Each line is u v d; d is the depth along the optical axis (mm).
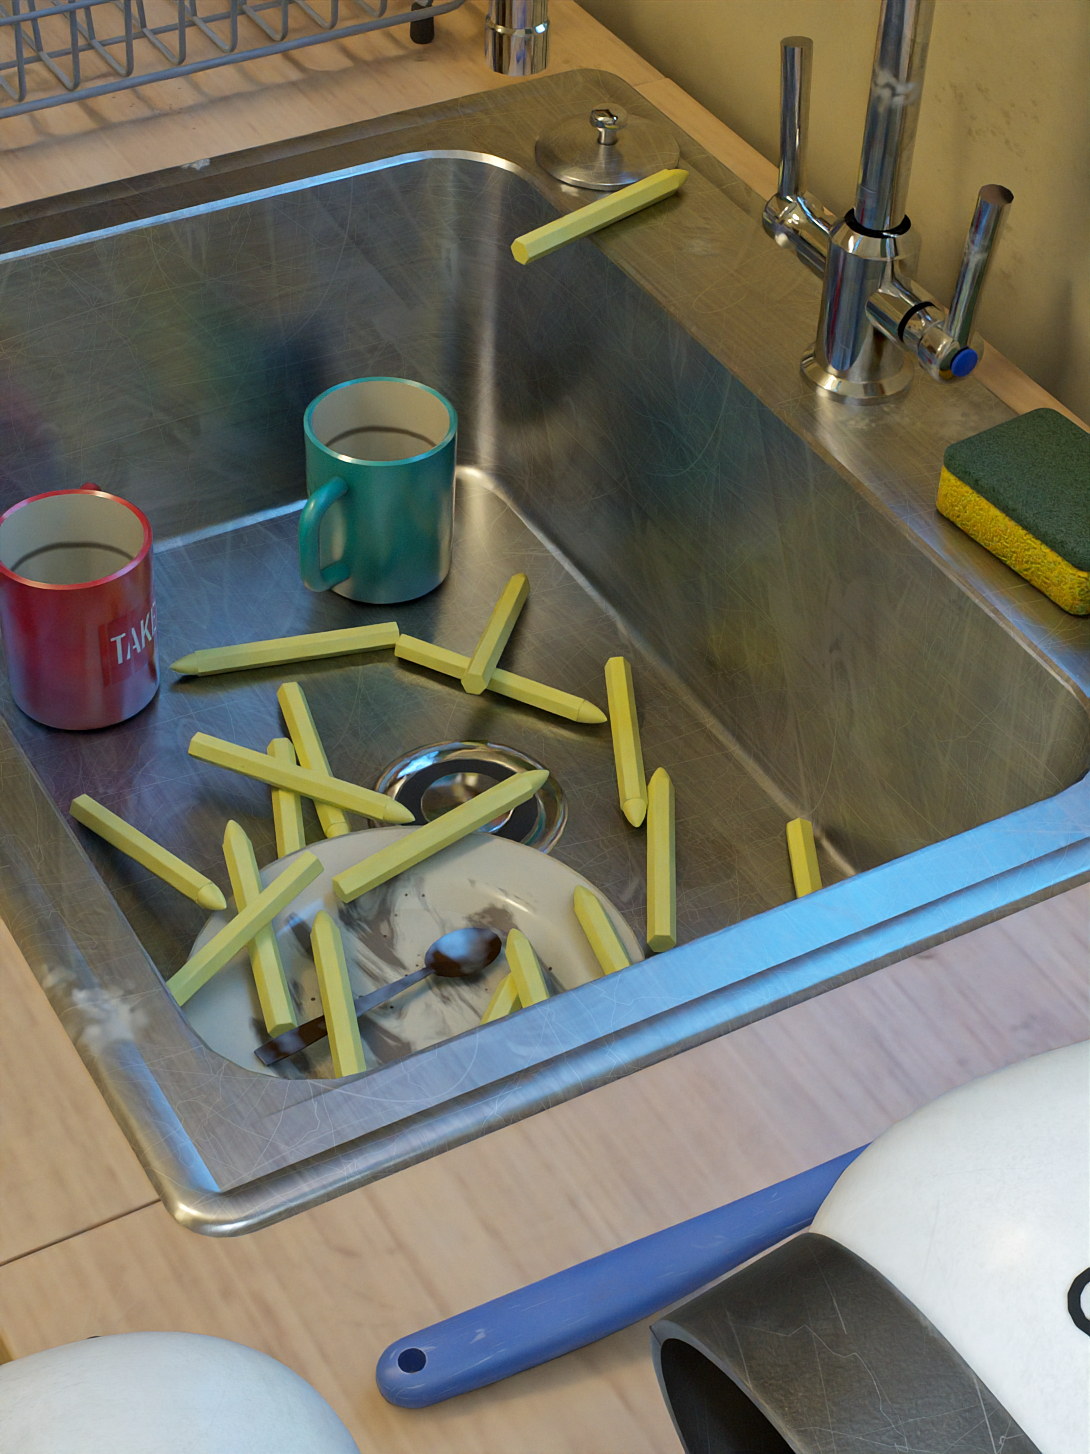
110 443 1365
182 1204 849
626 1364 813
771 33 1370
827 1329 289
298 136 1368
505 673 1329
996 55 1210
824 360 1205
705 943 946
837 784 1240
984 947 953
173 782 1279
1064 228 1205
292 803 1253
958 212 1274
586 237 1312
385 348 1422
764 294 1272
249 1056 1129
